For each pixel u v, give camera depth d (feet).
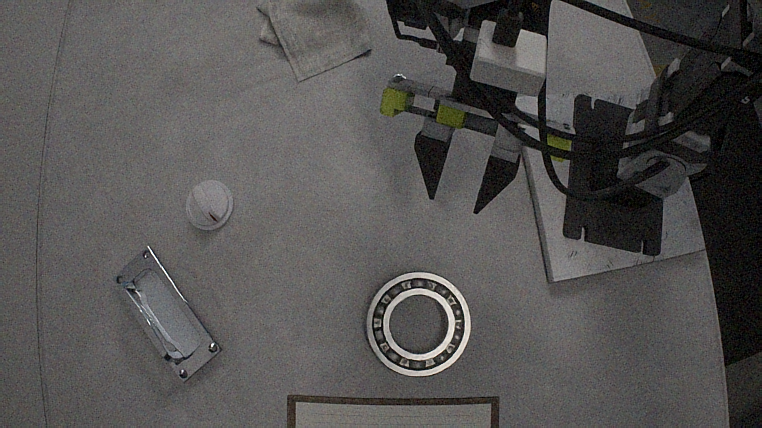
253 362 1.487
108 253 1.577
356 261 1.574
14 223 1.454
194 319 1.475
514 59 0.664
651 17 4.676
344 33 1.777
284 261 1.574
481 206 1.259
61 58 1.801
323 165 1.659
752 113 4.357
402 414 1.430
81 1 1.884
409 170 1.654
